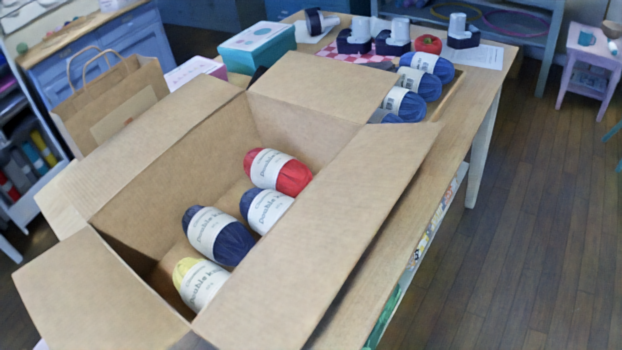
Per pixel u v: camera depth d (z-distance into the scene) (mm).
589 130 2123
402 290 1066
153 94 568
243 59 929
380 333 935
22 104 1163
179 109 544
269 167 581
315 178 443
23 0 1130
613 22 2144
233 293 310
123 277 311
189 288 403
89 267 305
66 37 1295
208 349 409
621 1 2257
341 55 1058
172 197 505
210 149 562
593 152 1963
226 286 320
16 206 1193
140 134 489
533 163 1876
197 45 2982
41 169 1402
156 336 266
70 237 331
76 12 1500
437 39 1009
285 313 276
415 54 901
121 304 282
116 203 403
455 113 844
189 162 524
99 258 321
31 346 862
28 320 939
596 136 2080
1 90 1019
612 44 1926
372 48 1084
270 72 636
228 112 580
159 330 273
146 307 290
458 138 774
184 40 3098
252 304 293
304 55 664
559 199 1686
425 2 2554
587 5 2392
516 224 1569
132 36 1656
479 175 1478
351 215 362
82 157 486
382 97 573
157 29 1806
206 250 470
